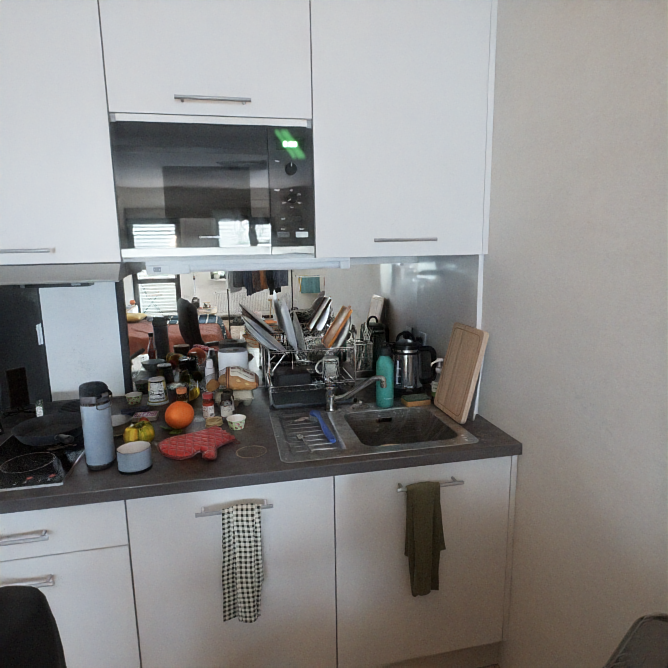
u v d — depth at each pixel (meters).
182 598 1.439
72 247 1.439
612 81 1.136
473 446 1.557
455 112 1.609
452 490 1.569
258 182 1.512
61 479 1.371
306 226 1.570
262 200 1.524
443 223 1.664
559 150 1.327
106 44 1.371
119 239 1.471
